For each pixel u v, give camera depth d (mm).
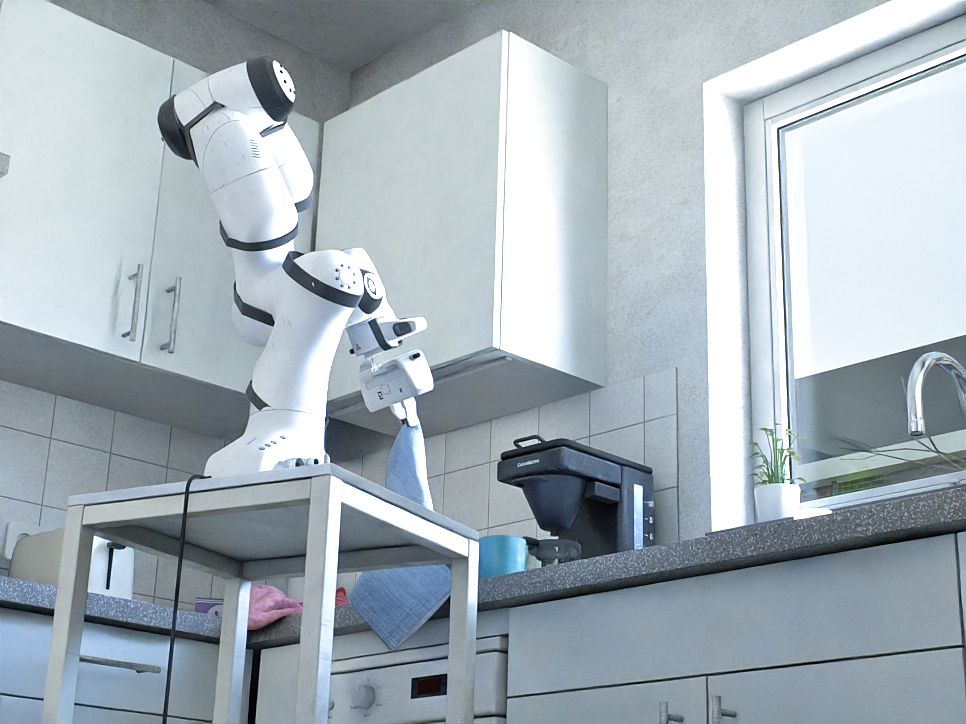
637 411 3264
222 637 2488
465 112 3408
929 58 3134
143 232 3379
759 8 3320
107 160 3357
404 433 2764
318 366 2337
